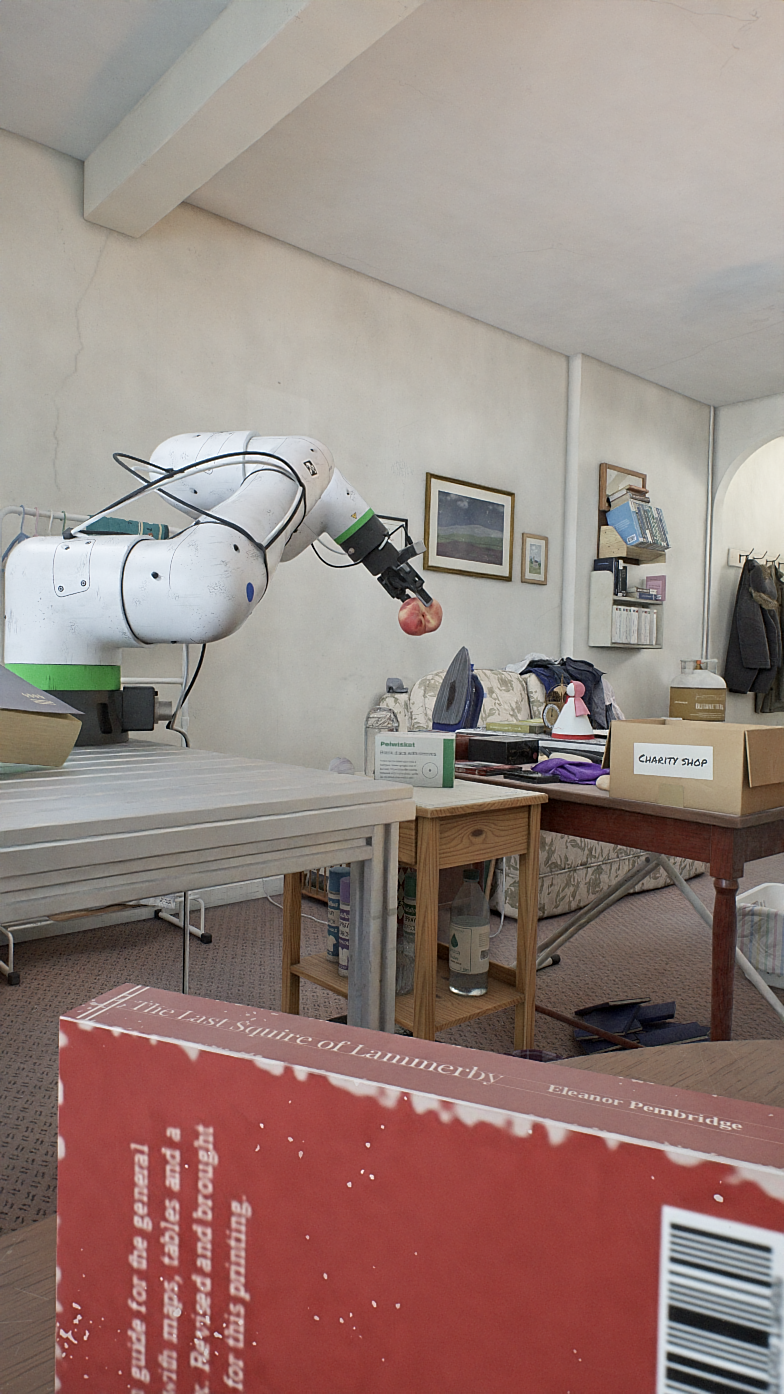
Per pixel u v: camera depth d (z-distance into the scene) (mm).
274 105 2387
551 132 2804
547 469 4715
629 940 3139
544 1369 190
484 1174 194
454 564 4265
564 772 1920
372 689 3971
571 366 4788
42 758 796
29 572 1017
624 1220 183
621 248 3563
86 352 3056
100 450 3103
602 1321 185
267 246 3517
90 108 2734
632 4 2258
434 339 4135
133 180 2776
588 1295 186
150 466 1370
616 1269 183
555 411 4739
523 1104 195
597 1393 185
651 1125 187
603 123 2752
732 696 5969
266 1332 216
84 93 2662
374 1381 205
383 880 748
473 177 3071
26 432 2934
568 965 2859
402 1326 202
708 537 5653
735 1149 179
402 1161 202
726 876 1560
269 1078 215
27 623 1016
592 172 3024
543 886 3346
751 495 6029
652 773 1656
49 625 1014
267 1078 215
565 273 3798
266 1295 216
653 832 1687
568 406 4805
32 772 785
